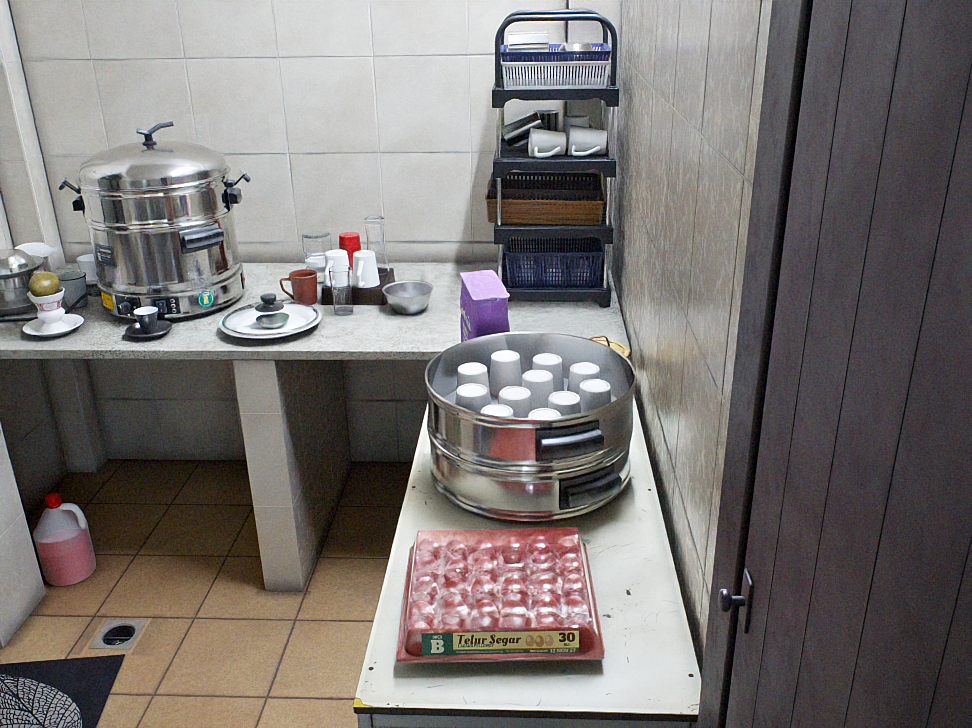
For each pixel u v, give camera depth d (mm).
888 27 535
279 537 2583
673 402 1615
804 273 697
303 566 2662
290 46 2767
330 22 2734
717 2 1242
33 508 3095
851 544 593
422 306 2563
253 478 2506
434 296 2706
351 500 3113
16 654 2431
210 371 3237
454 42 2740
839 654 615
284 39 2760
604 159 2463
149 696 2281
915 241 495
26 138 2853
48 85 2851
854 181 590
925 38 484
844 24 610
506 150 2614
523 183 2754
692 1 1438
